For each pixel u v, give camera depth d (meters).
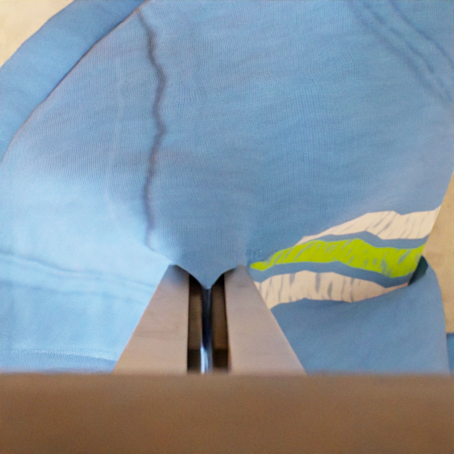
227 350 0.145
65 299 0.205
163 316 0.148
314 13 0.193
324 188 0.181
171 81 0.193
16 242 0.205
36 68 0.212
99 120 0.191
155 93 0.192
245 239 0.177
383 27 0.191
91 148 0.187
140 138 0.184
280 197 0.180
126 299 0.199
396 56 0.190
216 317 0.155
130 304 0.199
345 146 0.183
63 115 0.198
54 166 0.189
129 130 0.186
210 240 0.169
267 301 0.189
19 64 0.213
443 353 0.207
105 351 0.208
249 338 0.140
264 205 0.179
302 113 0.184
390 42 0.190
